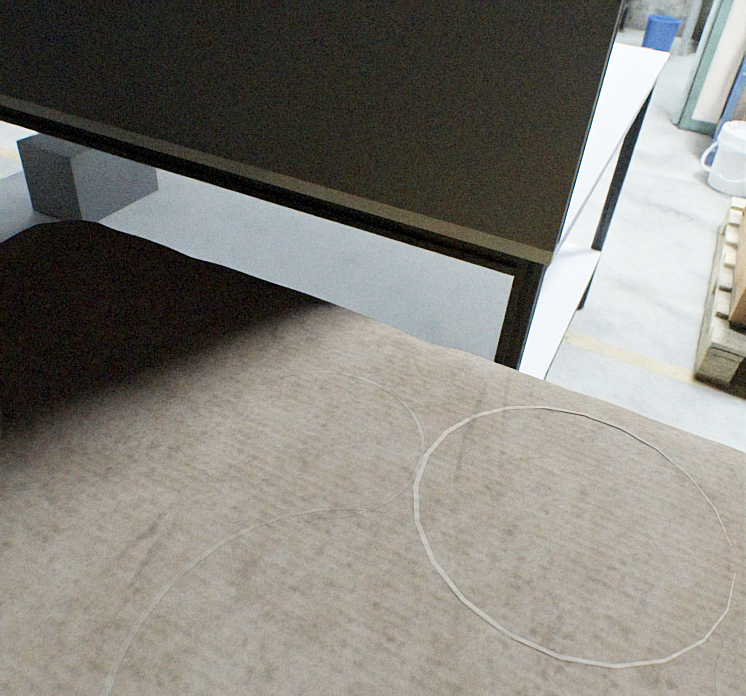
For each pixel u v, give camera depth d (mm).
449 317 1813
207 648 344
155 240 2013
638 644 365
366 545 401
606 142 1242
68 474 426
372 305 1830
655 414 1919
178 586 371
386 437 473
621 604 383
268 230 2116
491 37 781
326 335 562
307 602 369
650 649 363
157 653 340
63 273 604
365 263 2003
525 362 1683
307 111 939
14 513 400
